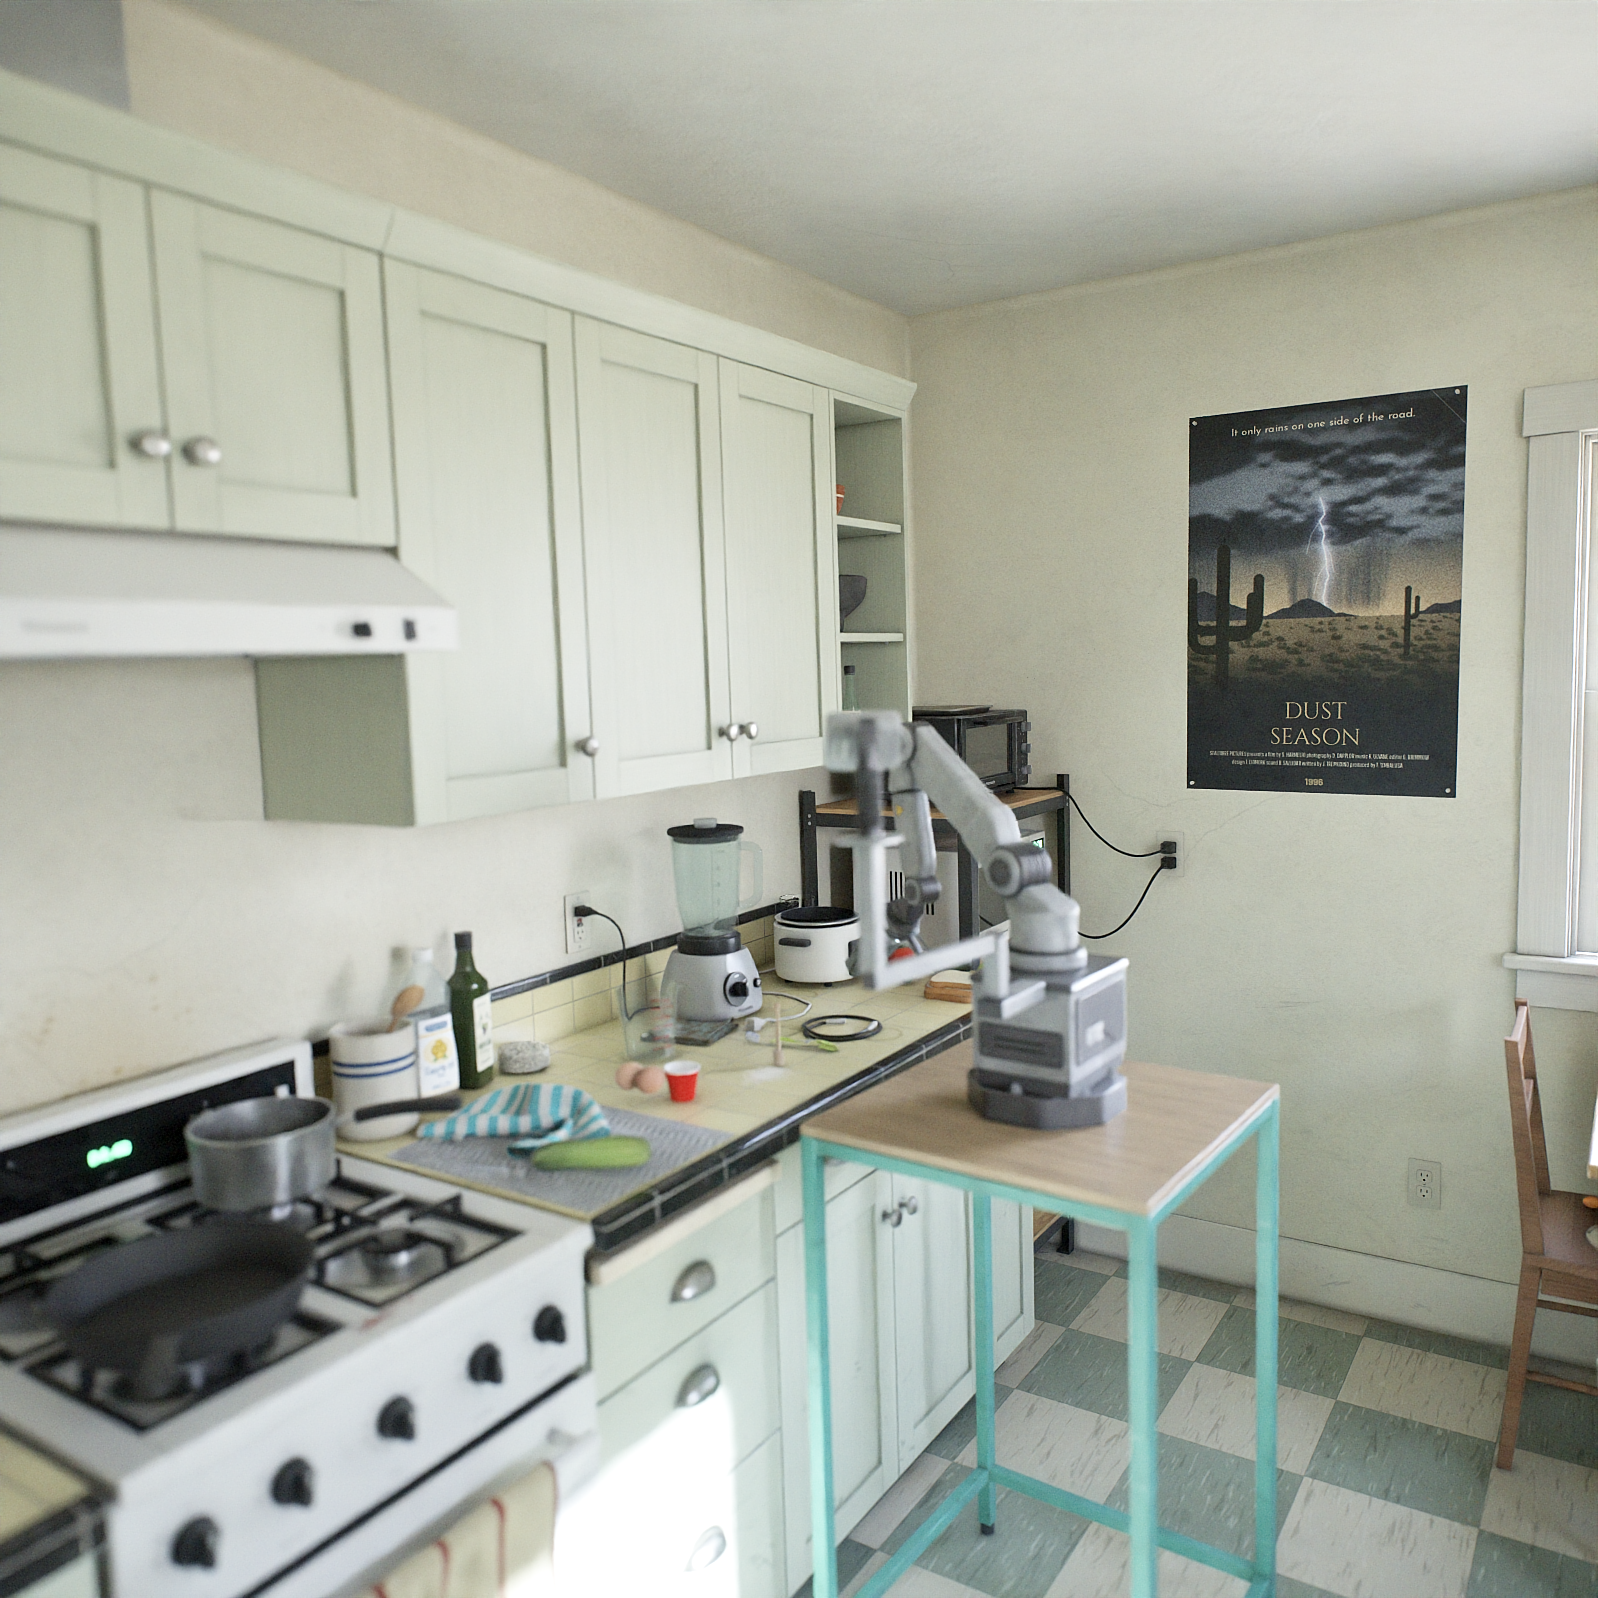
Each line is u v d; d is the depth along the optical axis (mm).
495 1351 1502
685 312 2183
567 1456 1539
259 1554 1279
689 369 2241
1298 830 3128
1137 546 3274
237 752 1918
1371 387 2945
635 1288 1755
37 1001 1689
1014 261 3070
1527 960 2843
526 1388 1582
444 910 2256
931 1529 2215
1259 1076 3238
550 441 1969
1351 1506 2443
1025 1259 2873
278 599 1463
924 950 3123
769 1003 2693
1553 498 2757
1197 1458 2602
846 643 3004
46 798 1692
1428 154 2478
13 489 1328
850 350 3326
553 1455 1602
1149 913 3351
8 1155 1571
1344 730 3046
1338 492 3002
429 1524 1439
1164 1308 3202
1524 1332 2493
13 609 1218
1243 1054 3254
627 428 2123
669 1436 1827
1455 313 2840
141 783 1797
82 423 1391
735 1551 1970
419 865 2207
